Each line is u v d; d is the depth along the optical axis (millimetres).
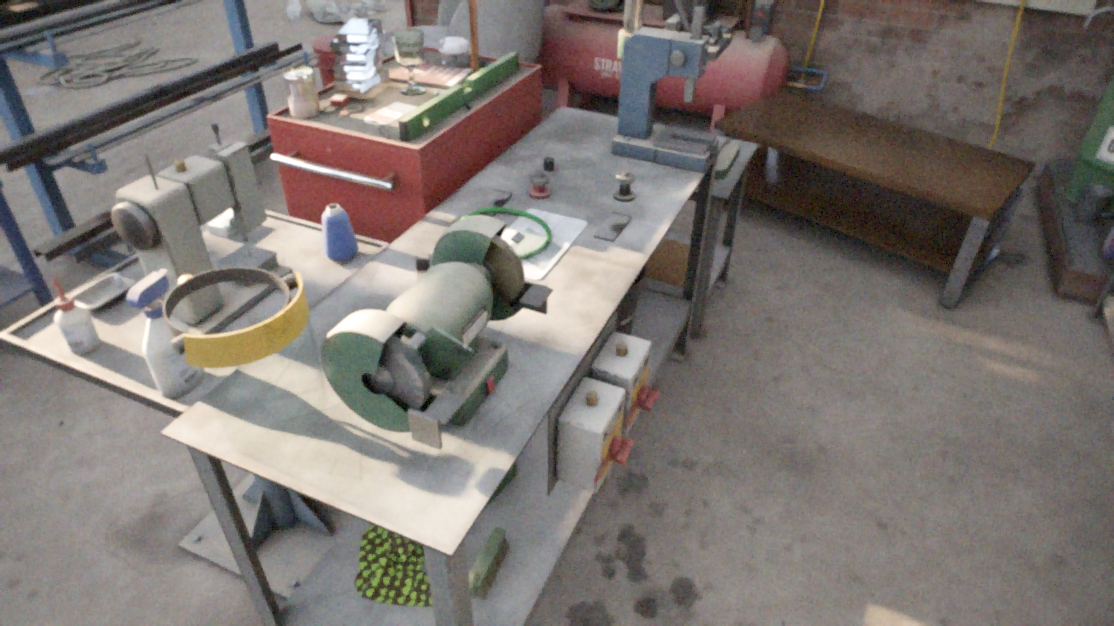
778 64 3708
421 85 2090
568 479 1426
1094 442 2350
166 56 5191
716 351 2680
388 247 1655
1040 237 3406
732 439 2329
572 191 1892
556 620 1821
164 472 2166
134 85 4719
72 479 2134
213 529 1996
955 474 2231
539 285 1326
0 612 1792
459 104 1955
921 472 2235
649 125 2052
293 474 1124
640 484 2175
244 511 2047
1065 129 3726
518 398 1272
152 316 1223
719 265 2842
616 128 2228
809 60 4054
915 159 3006
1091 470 2253
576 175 1966
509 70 2165
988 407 2472
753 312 2877
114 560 1922
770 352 2682
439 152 1814
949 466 2256
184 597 1843
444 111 1895
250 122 4265
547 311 1357
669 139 2025
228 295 1524
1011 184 2845
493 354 1271
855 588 1910
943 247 2994
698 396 2486
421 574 1652
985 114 3841
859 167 2930
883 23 3804
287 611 1582
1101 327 2851
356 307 1471
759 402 2469
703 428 2366
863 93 4033
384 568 1646
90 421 2323
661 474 2208
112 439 2265
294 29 5763
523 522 1786
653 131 2103
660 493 2150
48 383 2459
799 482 2194
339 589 1629
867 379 2574
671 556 1978
